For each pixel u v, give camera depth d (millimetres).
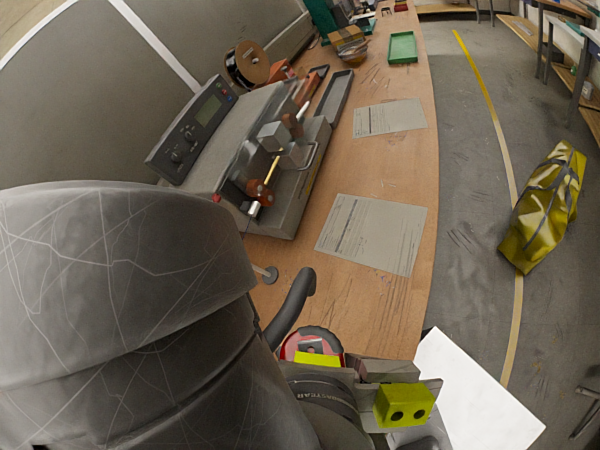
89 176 437
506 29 1615
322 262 459
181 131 453
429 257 363
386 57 744
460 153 1290
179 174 466
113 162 495
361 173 522
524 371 578
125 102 487
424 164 453
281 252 518
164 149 424
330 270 442
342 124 642
